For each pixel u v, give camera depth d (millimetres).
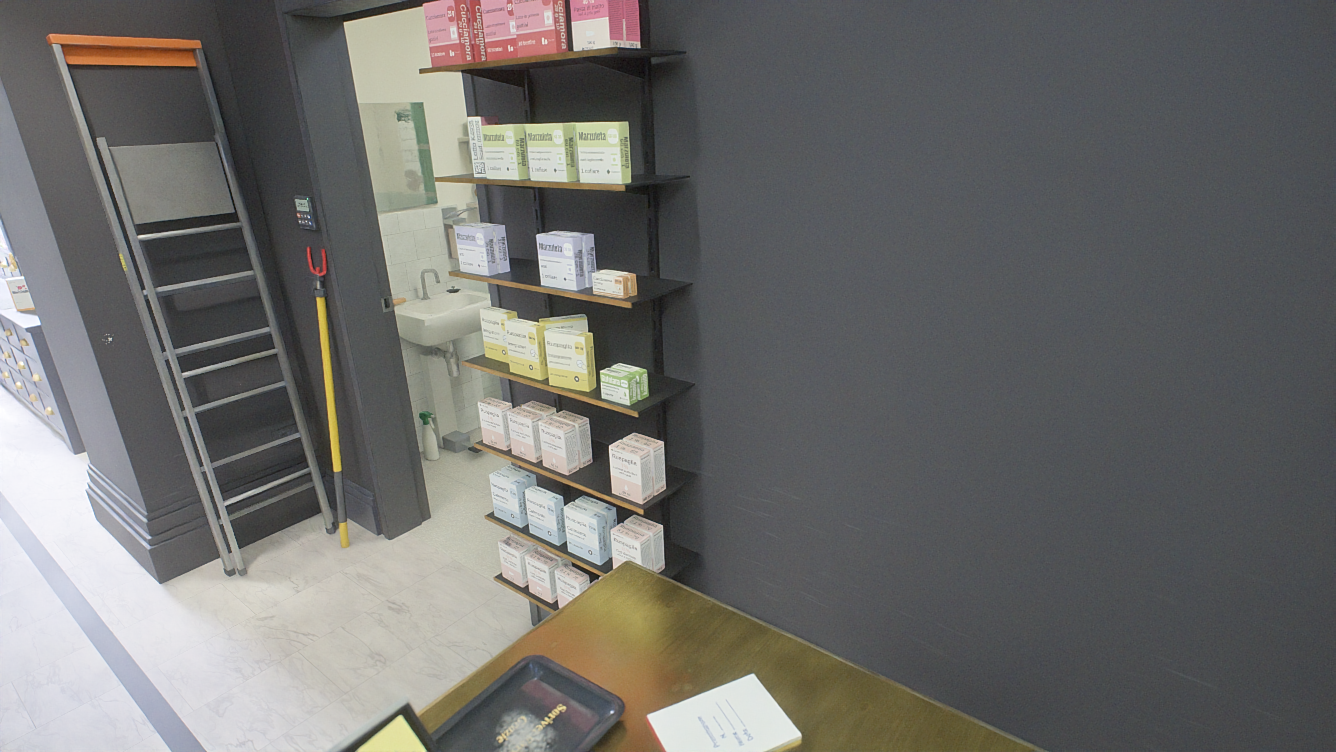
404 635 2563
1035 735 1462
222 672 2423
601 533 1853
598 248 1828
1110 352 1170
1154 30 1014
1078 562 1303
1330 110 928
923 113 1241
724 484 1798
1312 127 943
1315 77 927
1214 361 1085
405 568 2946
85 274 2558
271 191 2878
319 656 2478
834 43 1300
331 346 2955
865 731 781
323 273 2762
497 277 1781
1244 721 1209
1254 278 1027
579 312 1945
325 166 2618
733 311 1621
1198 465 1139
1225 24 966
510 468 2111
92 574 2989
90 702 2318
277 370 3150
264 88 2664
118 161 2490
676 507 1934
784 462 1658
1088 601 1313
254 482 3144
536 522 2000
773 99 1407
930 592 1517
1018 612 1405
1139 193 1082
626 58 1512
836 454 1562
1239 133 990
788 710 812
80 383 2920
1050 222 1168
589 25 1371
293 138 2639
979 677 1504
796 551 1715
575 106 1734
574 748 763
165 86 2637
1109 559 1268
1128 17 1028
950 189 1250
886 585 1582
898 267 1350
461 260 1855
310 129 2553
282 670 2421
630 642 926
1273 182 983
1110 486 1231
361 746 509
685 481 1790
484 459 3856
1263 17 941
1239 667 1189
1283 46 937
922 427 1416
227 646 2543
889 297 1379
